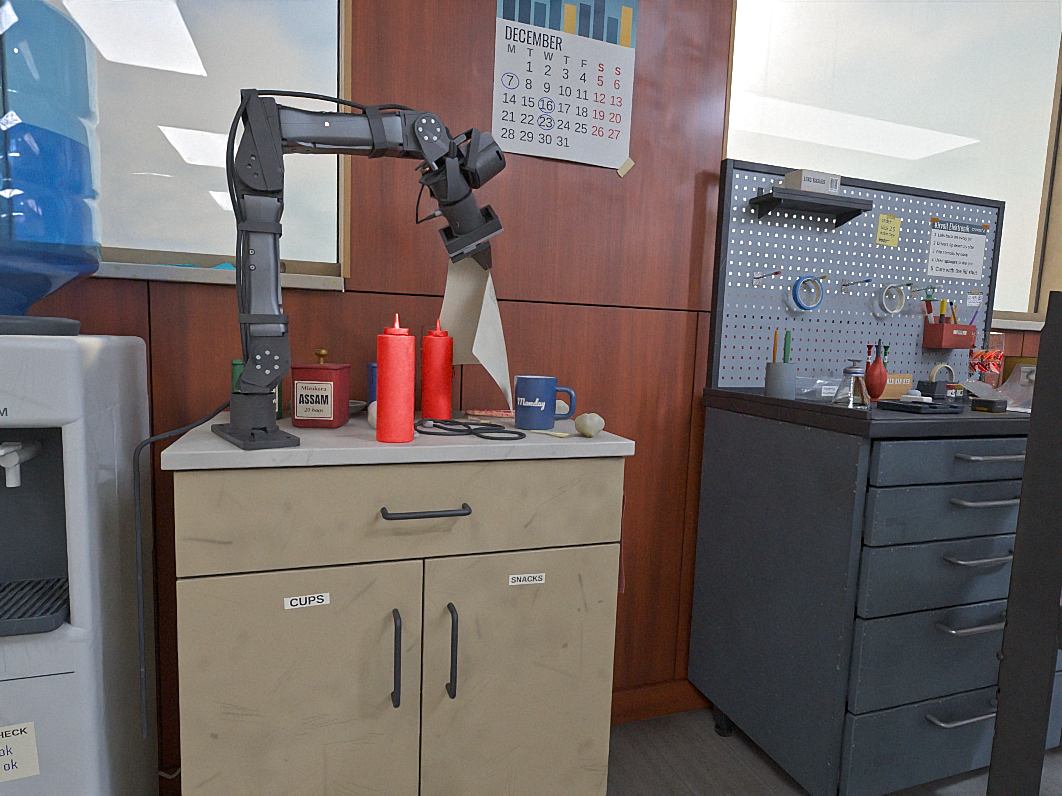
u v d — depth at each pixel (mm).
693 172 1465
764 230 1483
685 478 1554
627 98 1387
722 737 1522
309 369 987
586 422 994
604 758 1047
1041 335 745
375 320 1264
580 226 1387
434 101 1254
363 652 890
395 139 900
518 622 965
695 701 1630
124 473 940
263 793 866
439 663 930
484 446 904
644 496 1521
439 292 1301
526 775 1001
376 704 905
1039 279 2295
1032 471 754
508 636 962
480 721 963
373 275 1253
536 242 1358
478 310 1168
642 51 1388
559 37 1319
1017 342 1894
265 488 821
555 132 1336
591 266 1407
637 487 1512
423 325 1297
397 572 893
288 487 831
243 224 822
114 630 893
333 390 992
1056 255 2247
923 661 1157
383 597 890
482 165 961
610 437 1016
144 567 1048
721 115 1472
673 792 1329
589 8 1333
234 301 1175
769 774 1396
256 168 813
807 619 1187
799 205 1456
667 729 1546
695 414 1542
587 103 1357
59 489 875
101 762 840
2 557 862
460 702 948
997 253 1738
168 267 1114
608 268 1421
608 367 1449
